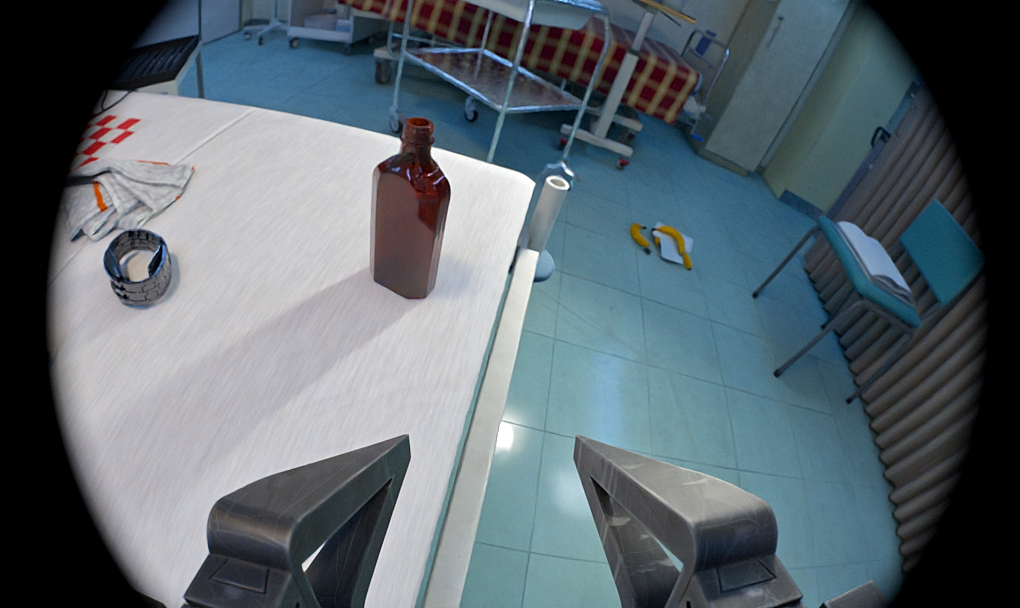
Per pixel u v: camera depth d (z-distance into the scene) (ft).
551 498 2.851
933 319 3.646
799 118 8.132
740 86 7.186
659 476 0.303
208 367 0.862
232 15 7.475
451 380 1.051
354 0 5.471
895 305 3.353
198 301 0.965
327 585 0.276
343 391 0.944
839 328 5.418
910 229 3.836
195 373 0.839
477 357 1.142
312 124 1.703
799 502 3.304
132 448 0.663
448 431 0.968
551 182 1.984
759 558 0.209
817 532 3.107
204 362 0.866
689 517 0.224
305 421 0.866
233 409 0.822
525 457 3.017
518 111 4.141
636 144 7.875
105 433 0.648
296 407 0.880
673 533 0.235
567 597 2.389
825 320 5.687
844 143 7.229
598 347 3.940
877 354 4.583
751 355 4.523
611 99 5.884
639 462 0.343
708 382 4.034
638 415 3.538
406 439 0.434
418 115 6.217
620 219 5.625
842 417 4.291
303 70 6.660
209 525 0.191
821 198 8.382
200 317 0.937
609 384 3.682
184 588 0.536
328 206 1.355
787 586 0.182
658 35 8.076
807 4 5.465
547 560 2.537
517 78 4.966
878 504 3.493
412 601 0.704
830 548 3.004
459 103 6.932
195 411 0.783
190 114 1.559
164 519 0.605
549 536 2.657
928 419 3.424
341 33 7.235
